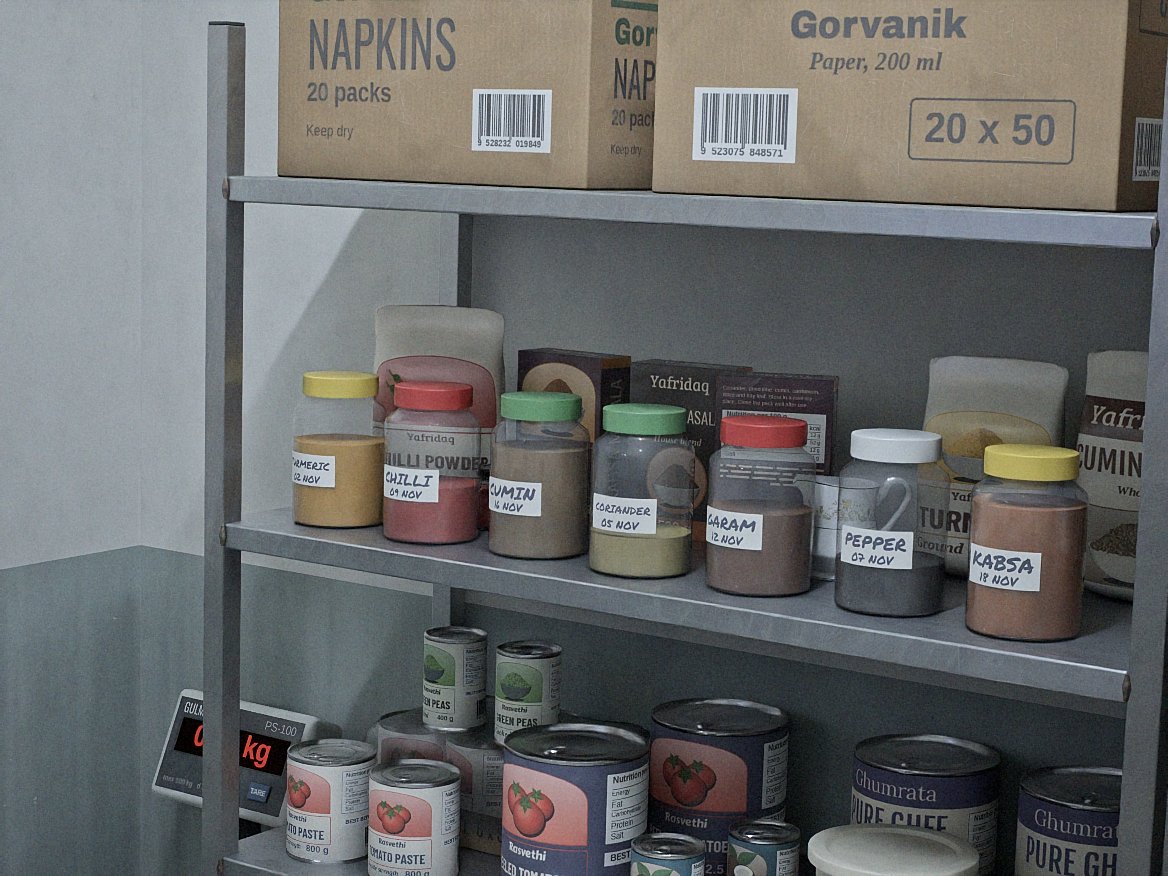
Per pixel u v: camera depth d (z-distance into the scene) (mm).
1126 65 1879
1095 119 1893
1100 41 1884
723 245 2589
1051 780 2283
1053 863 2208
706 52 2090
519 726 2528
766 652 2606
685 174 2115
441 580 2289
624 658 2723
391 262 2876
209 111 2414
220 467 2453
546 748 2341
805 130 2042
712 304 2605
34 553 3028
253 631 3077
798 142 2047
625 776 2310
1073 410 2361
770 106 2058
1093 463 2161
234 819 2522
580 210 2148
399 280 2871
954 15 1953
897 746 2396
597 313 2699
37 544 3031
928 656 1978
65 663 3094
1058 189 1916
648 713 2710
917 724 2501
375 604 2945
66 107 2996
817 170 2039
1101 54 1884
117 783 3199
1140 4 1892
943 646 1969
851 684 2545
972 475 2228
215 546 2469
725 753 2423
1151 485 1844
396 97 2311
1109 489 2147
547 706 2532
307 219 2952
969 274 2415
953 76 1958
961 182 1964
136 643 3202
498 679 2542
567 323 2726
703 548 2390
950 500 2243
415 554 2309
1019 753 2433
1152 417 1839
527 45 2202
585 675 2759
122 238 3103
